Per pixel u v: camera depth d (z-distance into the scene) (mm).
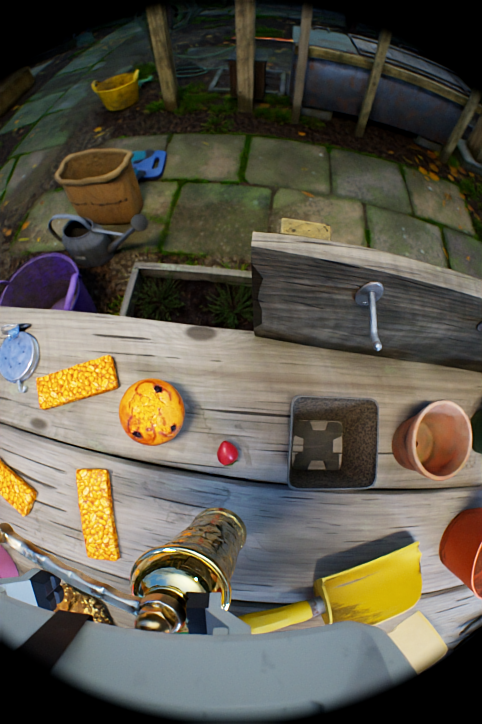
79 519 356
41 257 1092
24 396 402
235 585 333
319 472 361
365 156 1578
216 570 144
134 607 108
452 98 1097
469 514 310
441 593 308
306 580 331
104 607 320
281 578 334
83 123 1775
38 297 1248
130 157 1154
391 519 348
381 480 363
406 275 221
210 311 1076
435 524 340
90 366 396
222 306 1029
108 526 341
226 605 137
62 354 416
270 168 1535
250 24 1022
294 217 1437
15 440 385
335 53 1101
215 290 1080
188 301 1089
